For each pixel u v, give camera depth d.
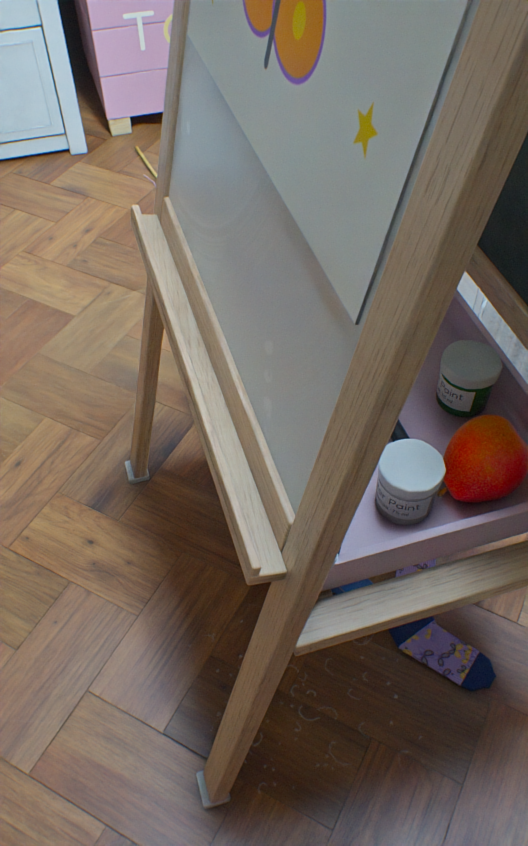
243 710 0.685
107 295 1.457
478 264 0.753
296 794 0.862
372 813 0.848
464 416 0.747
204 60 0.642
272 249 0.536
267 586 1.039
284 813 0.849
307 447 0.506
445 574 0.644
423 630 0.983
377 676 0.953
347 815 0.847
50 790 0.867
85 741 0.903
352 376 0.420
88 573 1.054
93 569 1.058
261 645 0.618
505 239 0.684
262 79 0.520
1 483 1.159
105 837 0.834
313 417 0.492
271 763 0.885
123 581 1.045
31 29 1.583
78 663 0.968
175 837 0.834
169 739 0.904
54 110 1.718
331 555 0.504
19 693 0.942
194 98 0.688
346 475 0.440
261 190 0.546
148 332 0.948
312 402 0.491
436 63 0.326
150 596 1.030
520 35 0.270
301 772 0.878
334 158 0.426
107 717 0.922
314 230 0.460
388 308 0.376
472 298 1.298
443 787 0.866
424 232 0.340
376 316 0.388
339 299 0.441
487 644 0.980
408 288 0.357
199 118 0.678
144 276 1.495
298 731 0.909
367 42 0.380
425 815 0.847
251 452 0.600
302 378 0.504
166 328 0.716
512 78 0.278
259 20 0.516
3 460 1.189
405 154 0.356
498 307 0.744
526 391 0.723
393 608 0.623
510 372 0.743
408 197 0.361
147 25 1.695
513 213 0.648
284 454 0.548
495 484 0.639
